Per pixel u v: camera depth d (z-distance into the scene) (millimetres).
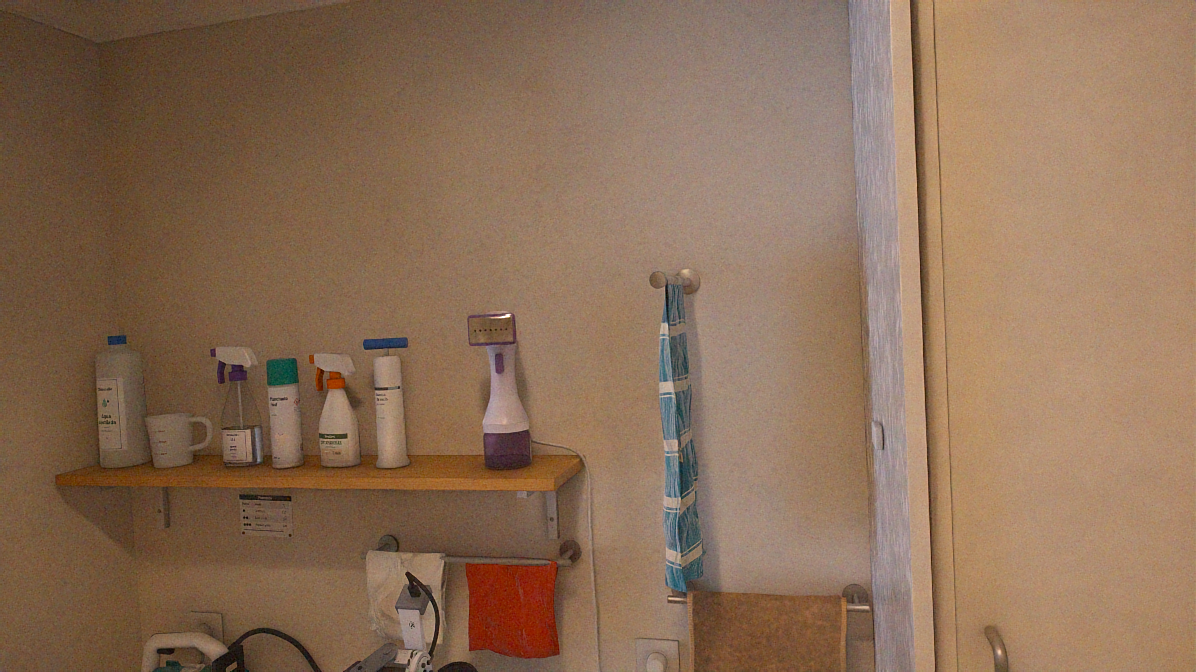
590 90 1467
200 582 1740
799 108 1376
